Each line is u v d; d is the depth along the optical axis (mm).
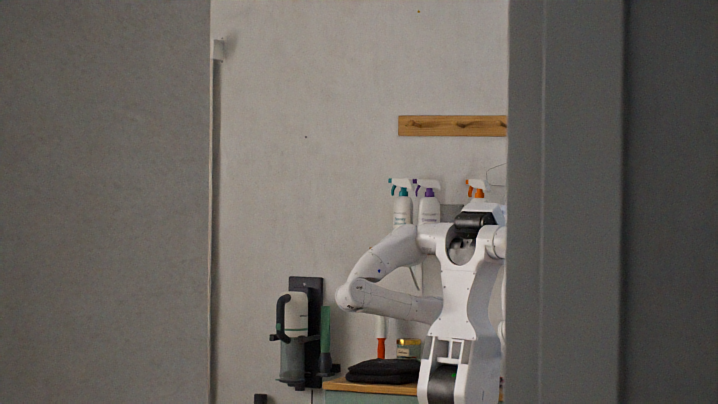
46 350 2359
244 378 6370
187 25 2708
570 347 1499
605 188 1485
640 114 1488
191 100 2724
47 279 2358
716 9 1461
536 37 1522
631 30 1490
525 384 1531
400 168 6118
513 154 1532
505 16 5959
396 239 5381
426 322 5381
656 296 1485
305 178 6262
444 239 5317
